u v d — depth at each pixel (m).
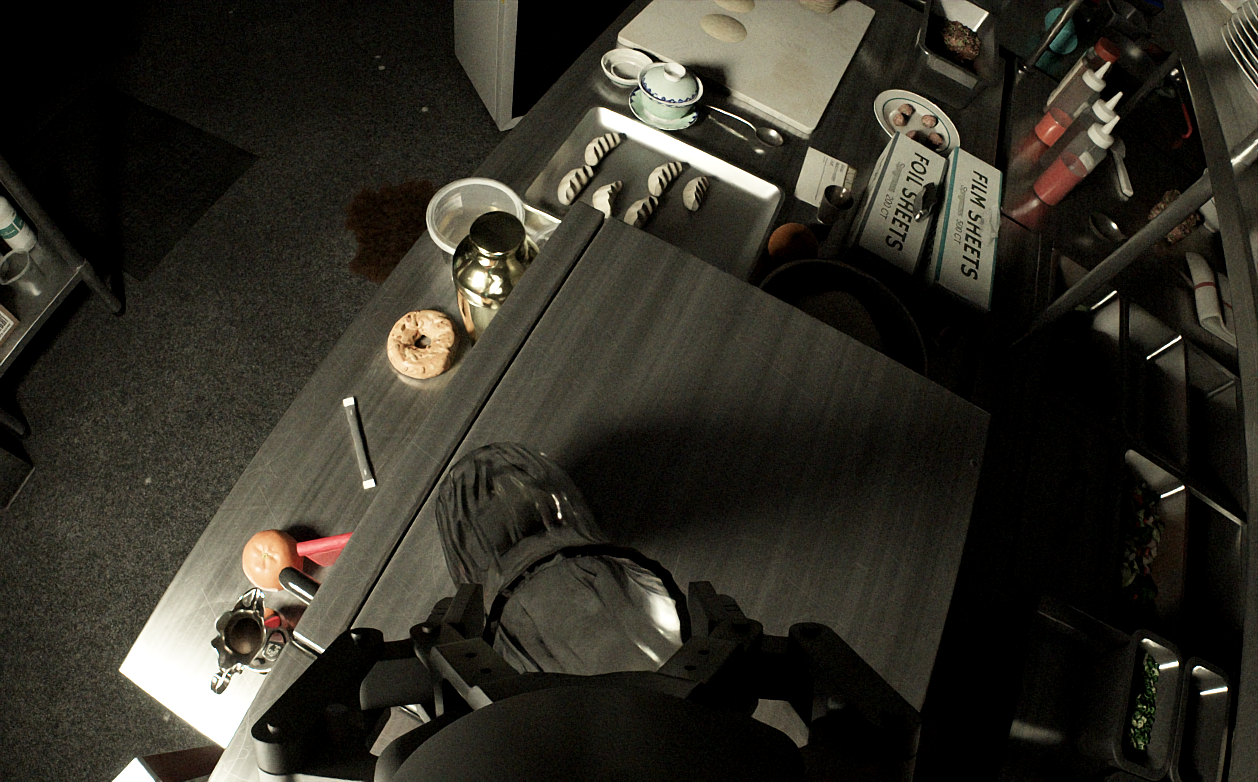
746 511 0.443
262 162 1.928
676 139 0.972
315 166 1.954
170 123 1.929
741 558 0.429
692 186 0.939
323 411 0.732
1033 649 0.743
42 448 1.435
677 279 0.512
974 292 0.876
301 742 0.113
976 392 0.909
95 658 1.267
